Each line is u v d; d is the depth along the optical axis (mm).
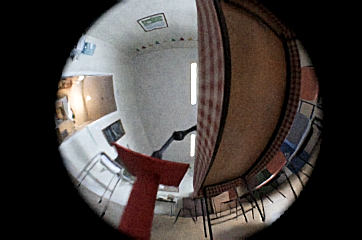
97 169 510
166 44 1613
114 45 725
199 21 124
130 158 260
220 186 635
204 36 138
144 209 106
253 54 163
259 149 406
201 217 877
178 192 2221
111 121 1295
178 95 2608
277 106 259
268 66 173
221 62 100
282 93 223
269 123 305
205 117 232
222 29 111
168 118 2941
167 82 2401
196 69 2265
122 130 1715
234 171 503
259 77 202
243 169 526
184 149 3662
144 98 2562
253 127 301
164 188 2341
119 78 1430
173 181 357
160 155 484
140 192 168
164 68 2190
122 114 1761
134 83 2249
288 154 468
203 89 220
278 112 278
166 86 2455
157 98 2603
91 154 503
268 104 253
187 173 3287
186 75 2341
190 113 2899
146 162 265
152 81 2338
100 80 1714
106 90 2000
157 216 729
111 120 1297
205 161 240
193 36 1289
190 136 3333
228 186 609
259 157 452
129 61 1640
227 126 286
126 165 299
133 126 2339
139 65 2022
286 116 248
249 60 177
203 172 258
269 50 132
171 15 508
